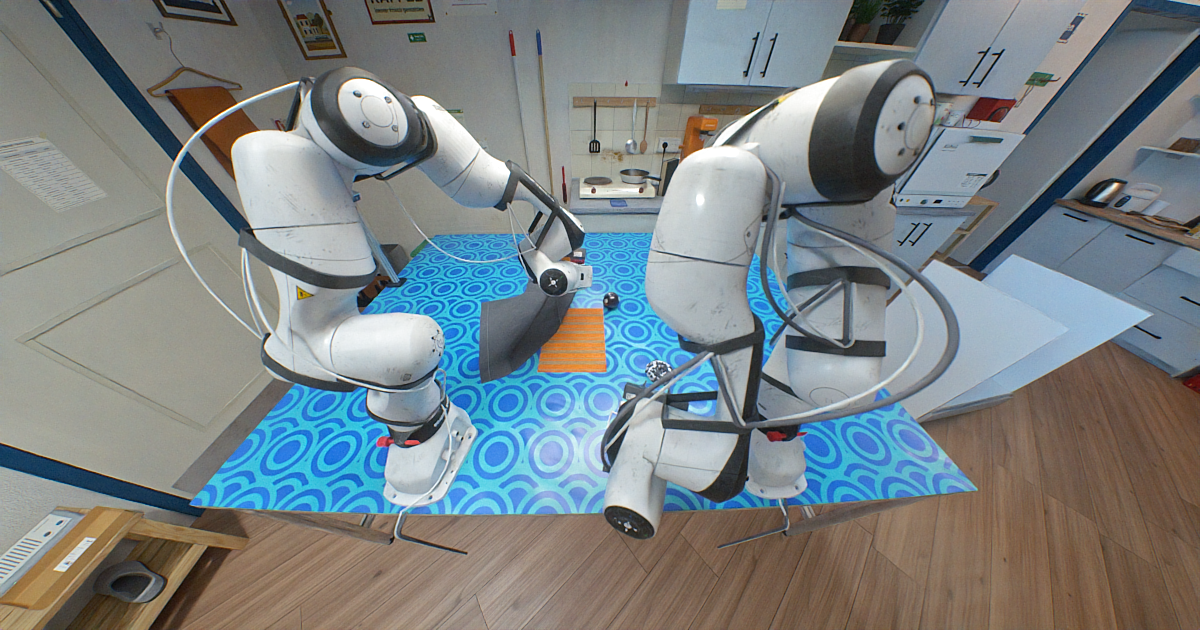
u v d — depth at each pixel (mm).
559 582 955
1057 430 1341
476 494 534
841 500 520
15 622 531
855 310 324
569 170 1888
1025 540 996
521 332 861
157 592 770
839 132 189
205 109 1082
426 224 2127
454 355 811
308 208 294
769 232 243
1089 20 1321
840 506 1123
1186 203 1685
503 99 1594
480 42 1413
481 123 1674
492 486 545
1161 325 1614
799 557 998
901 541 1022
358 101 273
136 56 893
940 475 548
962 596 887
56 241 738
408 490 509
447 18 1341
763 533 557
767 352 821
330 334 357
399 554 1006
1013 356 973
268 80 1365
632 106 1634
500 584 948
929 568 953
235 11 1195
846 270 301
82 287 791
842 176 203
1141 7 1266
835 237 254
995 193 2456
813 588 930
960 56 1243
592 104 1609
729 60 1268
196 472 1065
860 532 1051
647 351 825
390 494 523
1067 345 1108
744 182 223
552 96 1593
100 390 824
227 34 1172
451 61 1461
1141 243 1686
